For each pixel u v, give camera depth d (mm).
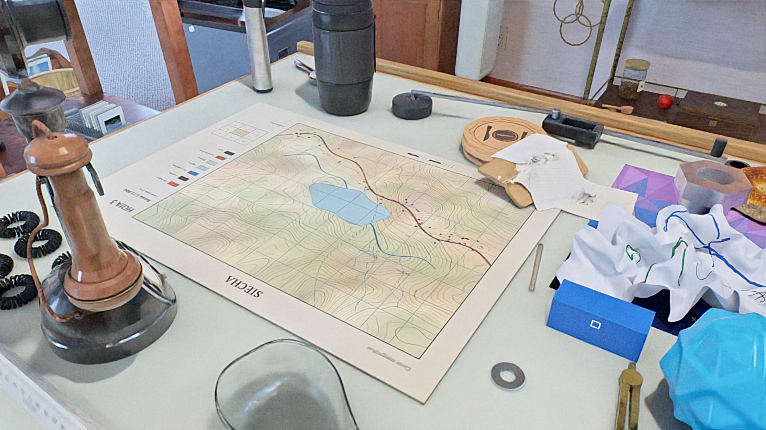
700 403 351
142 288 436
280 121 766
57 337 424
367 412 398
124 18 4198
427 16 2633
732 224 578
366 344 445
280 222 577
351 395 409
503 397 408
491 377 420
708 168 558
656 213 594
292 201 608
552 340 452
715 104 2257
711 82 2488
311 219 581
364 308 477
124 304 424
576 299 447
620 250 497
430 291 494
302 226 572
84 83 1233
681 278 497
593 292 453
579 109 771
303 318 468
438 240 552
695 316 473
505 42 2904
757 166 671
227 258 531
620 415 389
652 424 391
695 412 354
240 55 1924
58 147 327
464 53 2633
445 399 407
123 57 3542
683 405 364
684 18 2429
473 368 429
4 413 400
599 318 432
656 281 503
